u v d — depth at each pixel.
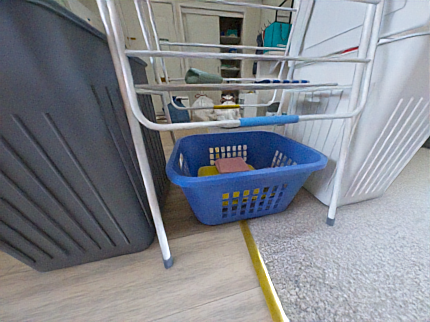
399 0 0.278
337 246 0.405
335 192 0.432
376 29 0.280
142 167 0.280
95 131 0.236
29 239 0.298
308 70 0.541
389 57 0.319
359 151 0.416
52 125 0.205
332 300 0.300
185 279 0.340
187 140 0.646
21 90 0.182
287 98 2.176
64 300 0.310
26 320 0.283
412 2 0.265
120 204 0.309
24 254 0.314
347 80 0.411
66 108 0.203
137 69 0.422
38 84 0.183
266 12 2.591
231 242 0.423
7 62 0.167
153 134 0.506
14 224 0.273
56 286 0.333
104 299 0.310
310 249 0.399
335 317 0.277
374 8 0.298
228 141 0.717
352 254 0.384
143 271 0.358
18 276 0.354
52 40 0.176
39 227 0.289
